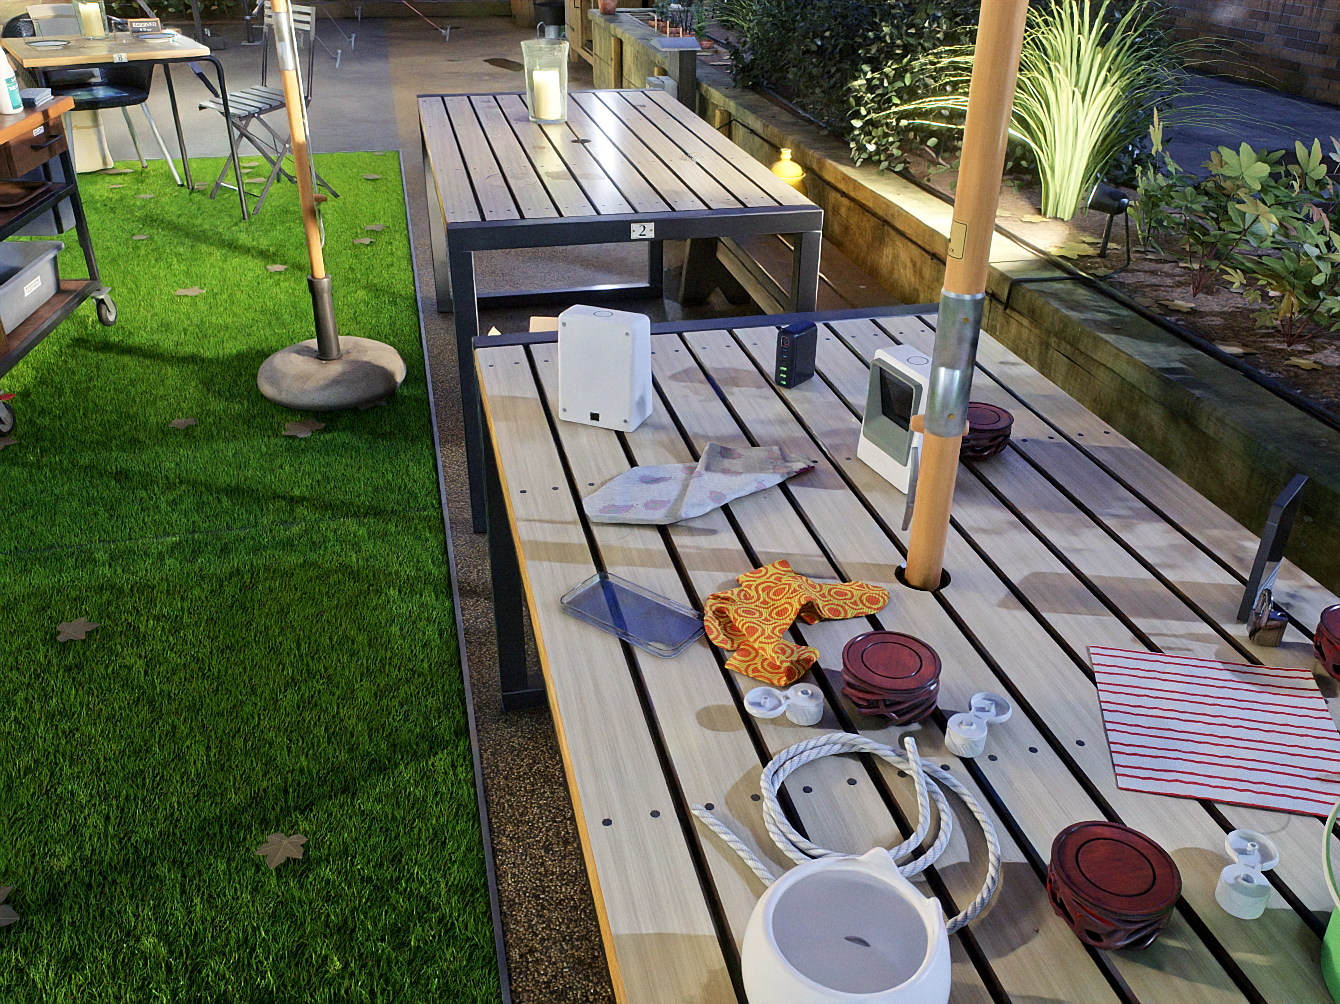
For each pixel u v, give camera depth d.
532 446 1.478
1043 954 0.793
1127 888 0.784
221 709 2.154
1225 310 2.286
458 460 3.063
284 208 5.297
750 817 0.903
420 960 1.674
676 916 0.817
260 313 4.064
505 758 2.041
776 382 1.655
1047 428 1.546
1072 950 0.796
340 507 2.852
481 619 2.417
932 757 0.968
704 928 0.808
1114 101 2.745
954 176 3.264
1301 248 2.634
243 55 9.484
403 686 2.223
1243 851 0.856
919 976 0.665
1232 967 0.788
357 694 2.197
